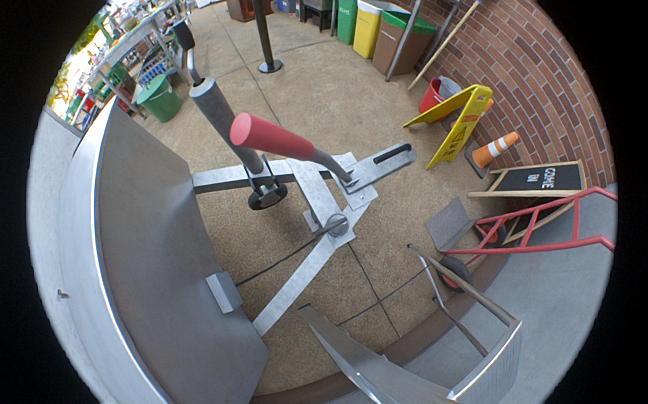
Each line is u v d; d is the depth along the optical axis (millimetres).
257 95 1110
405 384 180
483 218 858
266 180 562
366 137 1059
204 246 424
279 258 887
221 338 274
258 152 1007
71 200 95
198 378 146
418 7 484
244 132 129
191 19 1799
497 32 341
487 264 837
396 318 834
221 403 136
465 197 1010
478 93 502
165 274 232
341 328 817
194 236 397
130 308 118
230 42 1324
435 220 956
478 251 606
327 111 1091
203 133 1030
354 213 513
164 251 259
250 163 451
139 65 1402
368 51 1174
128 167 213
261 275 862
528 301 339
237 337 326
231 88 1128
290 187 969
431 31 721
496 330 386
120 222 165
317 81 1157
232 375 217
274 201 811
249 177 524
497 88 670
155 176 309
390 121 1100
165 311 184
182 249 322
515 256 654
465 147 1106
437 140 1095
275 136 155
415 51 954
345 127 1068
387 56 1028
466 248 933
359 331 815
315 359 767
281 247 899
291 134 179
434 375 415
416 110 1145
